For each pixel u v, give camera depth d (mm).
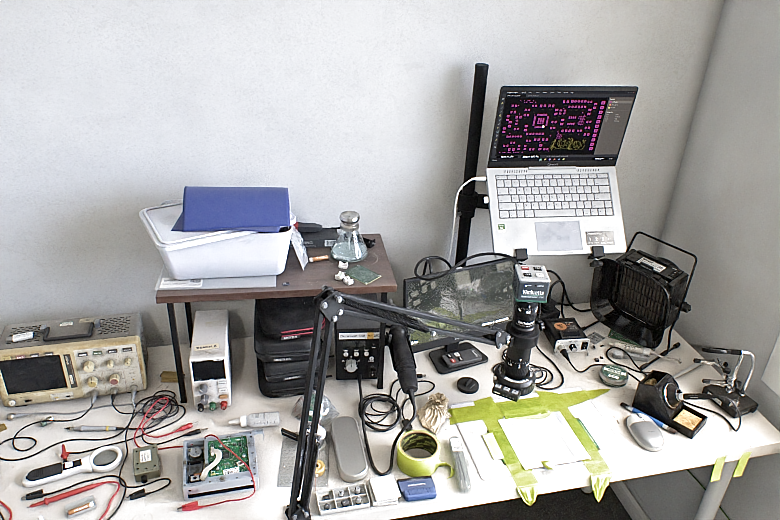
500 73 1560
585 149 1547
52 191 1454
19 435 1386
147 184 1496
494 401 1536
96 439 1381
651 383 1522
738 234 1617
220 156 1503
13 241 1488
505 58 1545
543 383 1596
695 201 1760
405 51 1484
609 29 1569
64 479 1290
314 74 1462
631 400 1560
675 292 1633
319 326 1007
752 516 1641
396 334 1495
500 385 1421
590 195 1567
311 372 1038
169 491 1275
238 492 1277
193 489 1245
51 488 1270
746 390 1630
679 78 1676
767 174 1514
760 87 1514
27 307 1572
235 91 1441
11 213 1457
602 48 1589
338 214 1642
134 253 1569
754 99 1534
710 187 1700
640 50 1614
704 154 1712
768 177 1512
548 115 1480
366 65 1479
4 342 1425
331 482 1311
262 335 1485
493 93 1581
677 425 1467
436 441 1354
